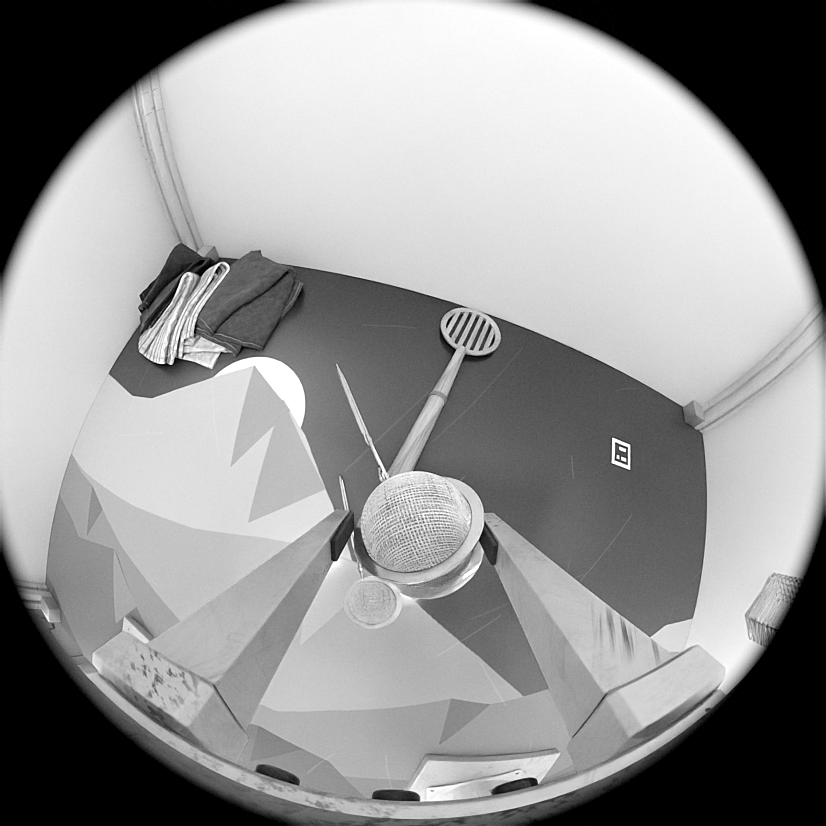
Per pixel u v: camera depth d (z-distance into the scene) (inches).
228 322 14.38
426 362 16.04
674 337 12.88
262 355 15.42
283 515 12.08
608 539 12.57
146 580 9.32
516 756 6.57
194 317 13.55
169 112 6.23
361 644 9.96
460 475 13.60
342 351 15.90
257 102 7.40
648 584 11.33
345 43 4.58
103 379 13.56
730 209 4.61
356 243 16.00
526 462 14.12
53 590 6.01
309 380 14.99
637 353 15.50
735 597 6.93
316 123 8.97
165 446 12.58
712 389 13.96
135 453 12.09
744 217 4.23
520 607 2.46
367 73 6.25
